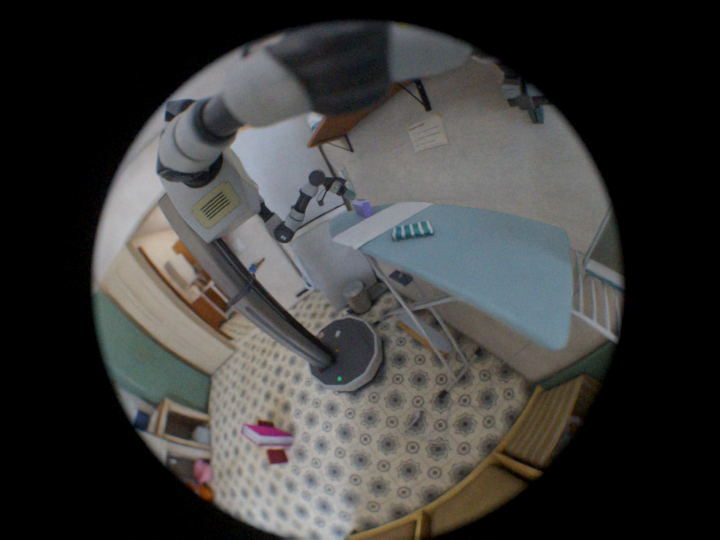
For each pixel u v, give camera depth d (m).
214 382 1.271
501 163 0.214
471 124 0.197
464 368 0.673
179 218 0.222
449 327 0.936
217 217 0.260
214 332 1.444
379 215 0.550
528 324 0.100
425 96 0.209
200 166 0.114
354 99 0.069
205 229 0.255
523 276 0.139
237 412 0.882
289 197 0.856
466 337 0.824
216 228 0.275
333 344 0.916
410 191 0.575
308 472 0.451
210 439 0.610
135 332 0.495
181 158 0.077
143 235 1.018
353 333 0.927
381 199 0.777
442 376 0.720
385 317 1.221
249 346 1.605
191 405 0.742
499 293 0.145
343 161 0.779
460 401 0.564
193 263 2.297
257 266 1.475
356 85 0.055
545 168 0.120
